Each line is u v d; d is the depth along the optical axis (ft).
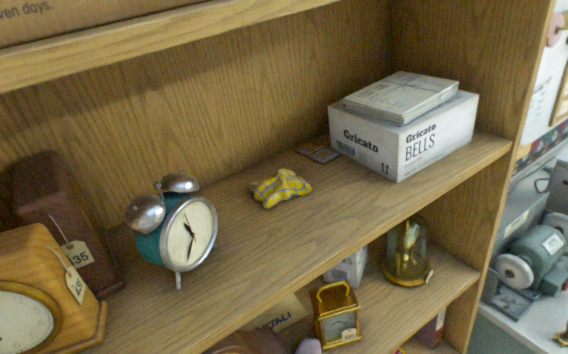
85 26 0.799
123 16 0.832
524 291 3.509
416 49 2.393
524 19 1.802
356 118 1.980
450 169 1.963
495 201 2.388
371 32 2.402
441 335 3.435
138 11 0.845
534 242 3.313
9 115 1.489
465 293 3.006
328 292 2.337
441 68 2.300
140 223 1.288
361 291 2.765
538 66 1.881
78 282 1.310
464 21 2.053
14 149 1.546
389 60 2.605
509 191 4.794
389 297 2.688
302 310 2.689
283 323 2.616
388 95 1.979
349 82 2.474
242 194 2.034
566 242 3.605
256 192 1.930
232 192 2.063
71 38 0.731
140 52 0.801
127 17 0.839
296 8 0.971
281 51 2.080
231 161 2.196
